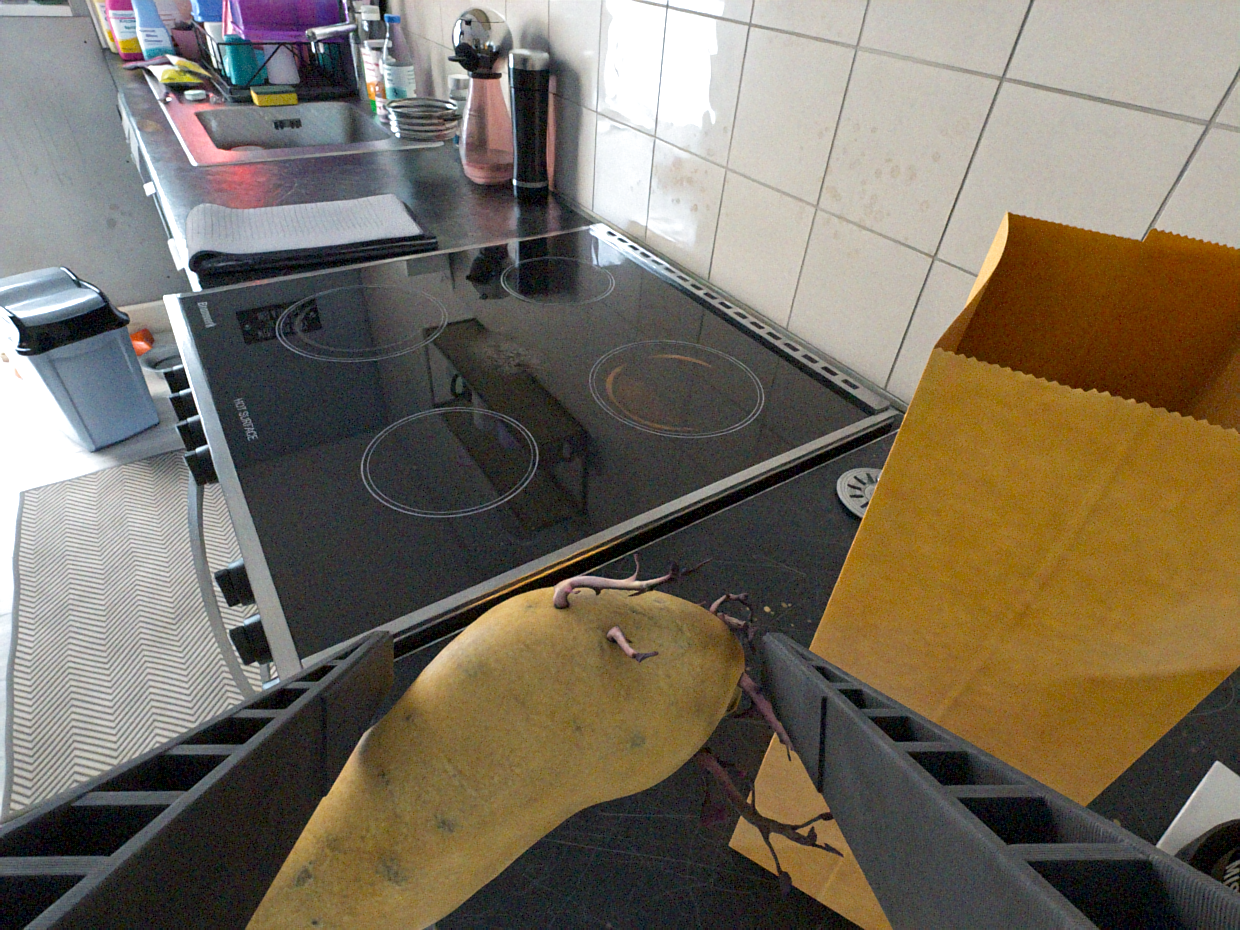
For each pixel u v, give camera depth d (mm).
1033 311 291
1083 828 80
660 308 852
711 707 151
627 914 340
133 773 87
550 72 1105
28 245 2113
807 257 774
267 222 968
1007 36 535
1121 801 405
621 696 137
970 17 554
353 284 843
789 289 811
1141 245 258
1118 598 182
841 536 569
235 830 89
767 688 157
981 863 75
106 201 2162
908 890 91
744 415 676
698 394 700
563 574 517
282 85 1598
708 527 566
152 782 90
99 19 1925
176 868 76
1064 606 191
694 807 384
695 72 832
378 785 131
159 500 1778
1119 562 177
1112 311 274
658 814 380
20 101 1925
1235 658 177
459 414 642
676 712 143
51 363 1724
